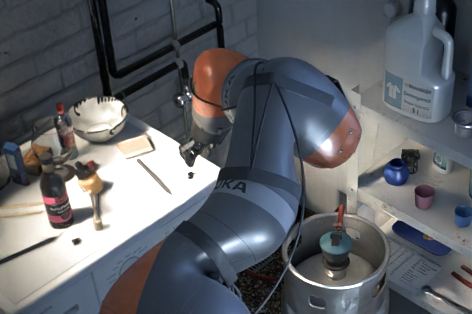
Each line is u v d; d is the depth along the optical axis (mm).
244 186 1350
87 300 1966
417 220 2395
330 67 2775
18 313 1810
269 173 1358
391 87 2239
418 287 2598
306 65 1440
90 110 2274
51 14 2264
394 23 2166
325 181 3098
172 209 2050
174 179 2130
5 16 2158
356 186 2488
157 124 2747
